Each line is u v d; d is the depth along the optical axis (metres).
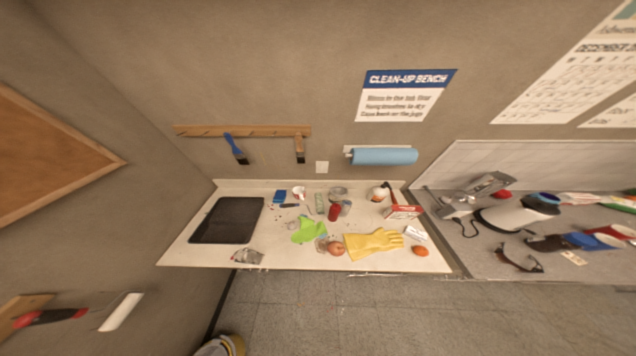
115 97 0.504
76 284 0.427
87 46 0.413
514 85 0.470
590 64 0.420
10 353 0.336
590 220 0.772
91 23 0.375
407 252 0.652
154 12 0.357
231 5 0.345
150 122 0.611
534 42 0.386
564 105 0.516
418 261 0.622
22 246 0.348
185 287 0.788
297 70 0.449
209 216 0.772
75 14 0.363
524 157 0.721
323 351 0.928
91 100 0.451
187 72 0.461
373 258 0.634
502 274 0.580
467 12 0.346
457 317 1.045
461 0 0.331
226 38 0.393
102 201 0.477
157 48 0.414
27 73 0.351
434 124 0.591
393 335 0.980
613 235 0.643
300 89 0.494
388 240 0.682
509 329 0.995
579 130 0.599
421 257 0.635
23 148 0.341
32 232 0.360
